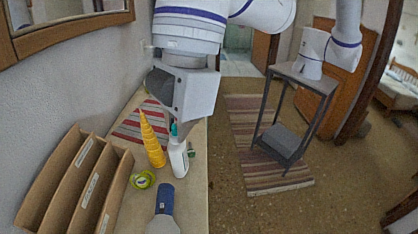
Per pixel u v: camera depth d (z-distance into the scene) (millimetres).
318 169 1172
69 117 278
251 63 3440
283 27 238
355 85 1030
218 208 973
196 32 156
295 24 2039
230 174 1200
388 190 819
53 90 227
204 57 202
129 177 315
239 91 2309
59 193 174
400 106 1580
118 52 489
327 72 1227
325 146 1385
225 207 978
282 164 1098
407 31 1613
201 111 213
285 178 1133
